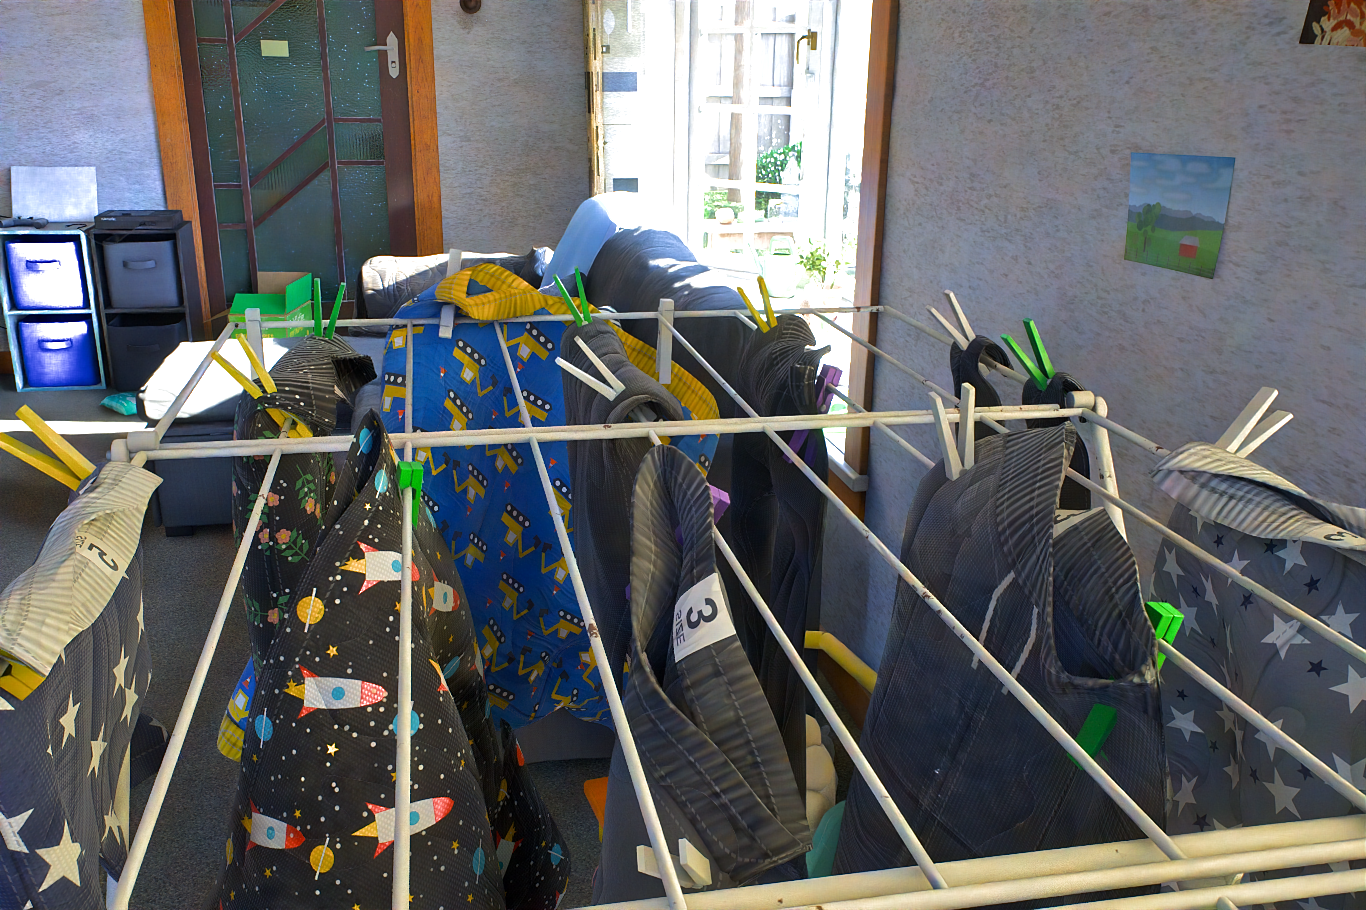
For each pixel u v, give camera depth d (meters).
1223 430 1.249
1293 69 1.127
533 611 1.094
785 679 0.940
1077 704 0.487
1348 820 0.361
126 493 0.572
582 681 1.113
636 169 4.106
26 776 0.436
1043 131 1.575
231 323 0.975
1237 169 1.209
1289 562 0.609
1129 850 0.345
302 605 0.579
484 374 1.039
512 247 5.172
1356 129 1.056
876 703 0.649
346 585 0.579
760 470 0.956
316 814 0.576
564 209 5.168
